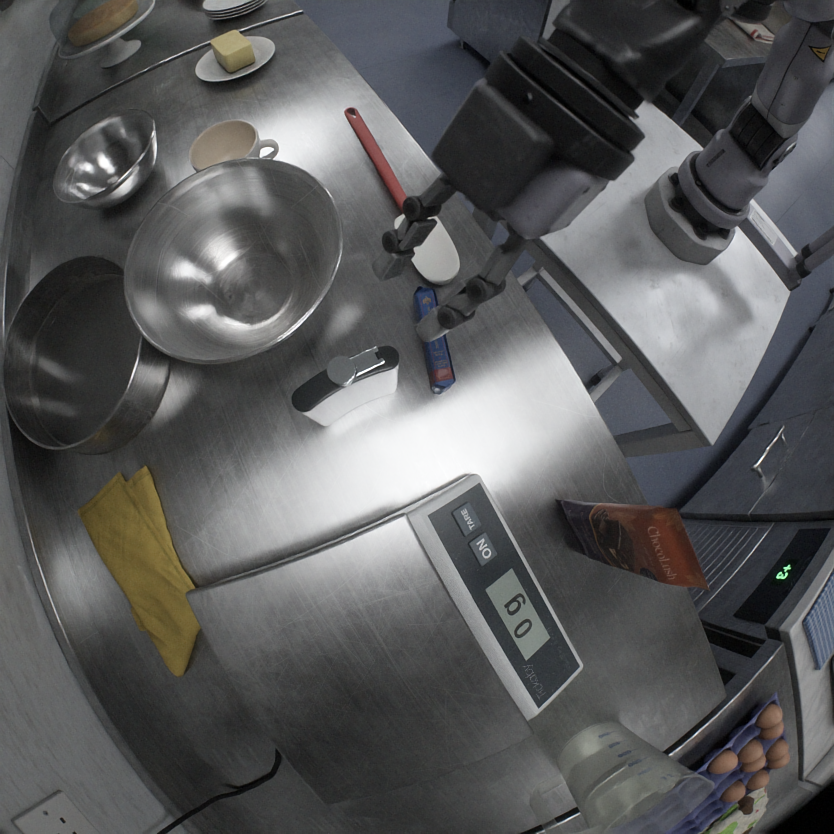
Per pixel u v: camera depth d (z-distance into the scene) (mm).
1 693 106
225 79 641
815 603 215
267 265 486
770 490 613
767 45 929
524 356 430
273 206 479
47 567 273
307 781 164
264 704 208
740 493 719
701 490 909
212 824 129
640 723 209
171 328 400
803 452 609
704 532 722
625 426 1210
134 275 388
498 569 296
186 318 429
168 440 392
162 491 367
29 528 283
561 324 1387
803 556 348
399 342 441
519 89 119
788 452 675
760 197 1685
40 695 145
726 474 871
